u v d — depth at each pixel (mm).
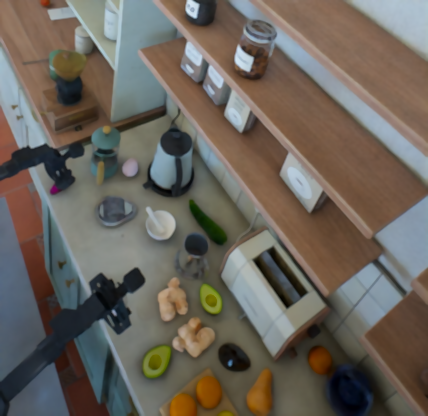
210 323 1429
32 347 1449
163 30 1811
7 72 2477
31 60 2197
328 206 1296
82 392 1957
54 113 1855
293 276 1418
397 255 1201
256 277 1384
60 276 1972
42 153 1526
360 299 1322
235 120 1453
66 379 1983
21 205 2559
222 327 1426
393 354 1022
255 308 1388
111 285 1235
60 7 2558
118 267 1515
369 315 1301
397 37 1059
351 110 1220
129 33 1715
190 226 1670
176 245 1606
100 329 1522
